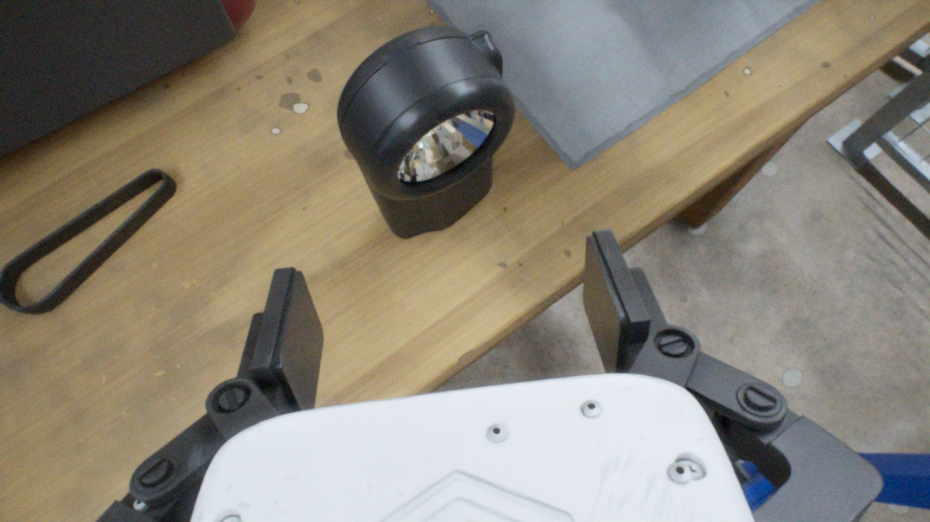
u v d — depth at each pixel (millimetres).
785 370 1065
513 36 387
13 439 324
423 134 229
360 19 396
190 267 349
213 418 139
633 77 376
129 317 342
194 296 344
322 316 338
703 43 381
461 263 345
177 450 140
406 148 232
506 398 119
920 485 554
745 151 360
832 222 1141
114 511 132
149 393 329
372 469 109
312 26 395
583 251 344
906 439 1026
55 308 345
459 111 229
